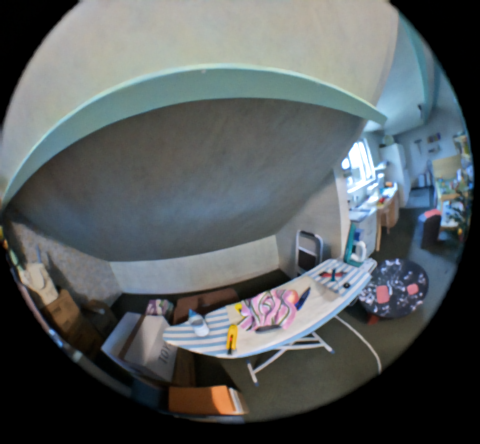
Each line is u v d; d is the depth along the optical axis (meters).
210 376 0.284
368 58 0.204
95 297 0.751
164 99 0.175
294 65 0.273
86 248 0.853
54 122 0.128
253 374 0.293
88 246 0.820
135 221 0.674
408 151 2.116
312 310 0.352
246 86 0.196
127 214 0.599
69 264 0.602
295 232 1.447
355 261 0.528
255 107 0.372
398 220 1.416
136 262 1.561
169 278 1.638
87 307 0.449
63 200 0.334
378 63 0.205
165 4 0.080
